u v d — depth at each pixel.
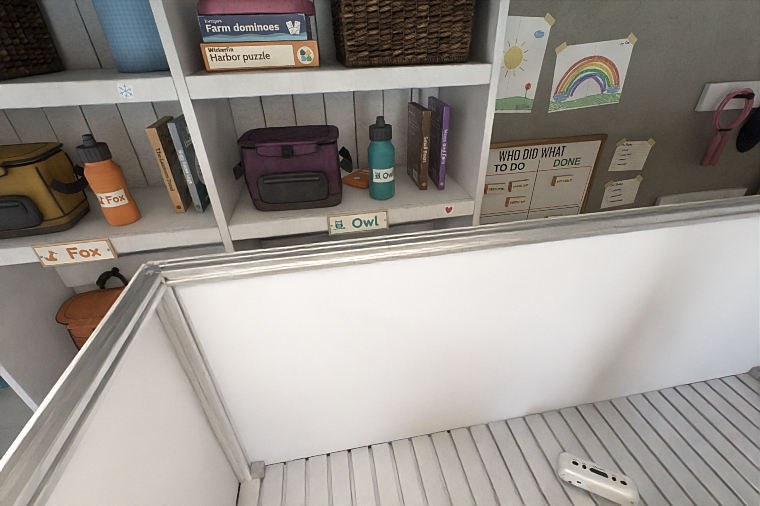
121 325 0.421
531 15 1.005
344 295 0.638
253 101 0.972
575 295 0.749
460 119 0.925
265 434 0.806
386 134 0.830
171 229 0.799
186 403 0.616
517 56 1.055
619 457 0.866
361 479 0.838
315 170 0.821
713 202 0.673
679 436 0.907
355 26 0.677
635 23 1.070
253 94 0.678
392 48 0.710
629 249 0.706
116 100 0.642
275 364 0.697
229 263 0.531
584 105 1.175
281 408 0.769
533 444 0.899
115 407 0.429
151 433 0.499
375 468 0.858
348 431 0.858
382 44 0.703
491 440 0.910
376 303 0.661
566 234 0.619
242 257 0.548
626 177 1.362
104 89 0.630
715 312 0.874
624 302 0.790
